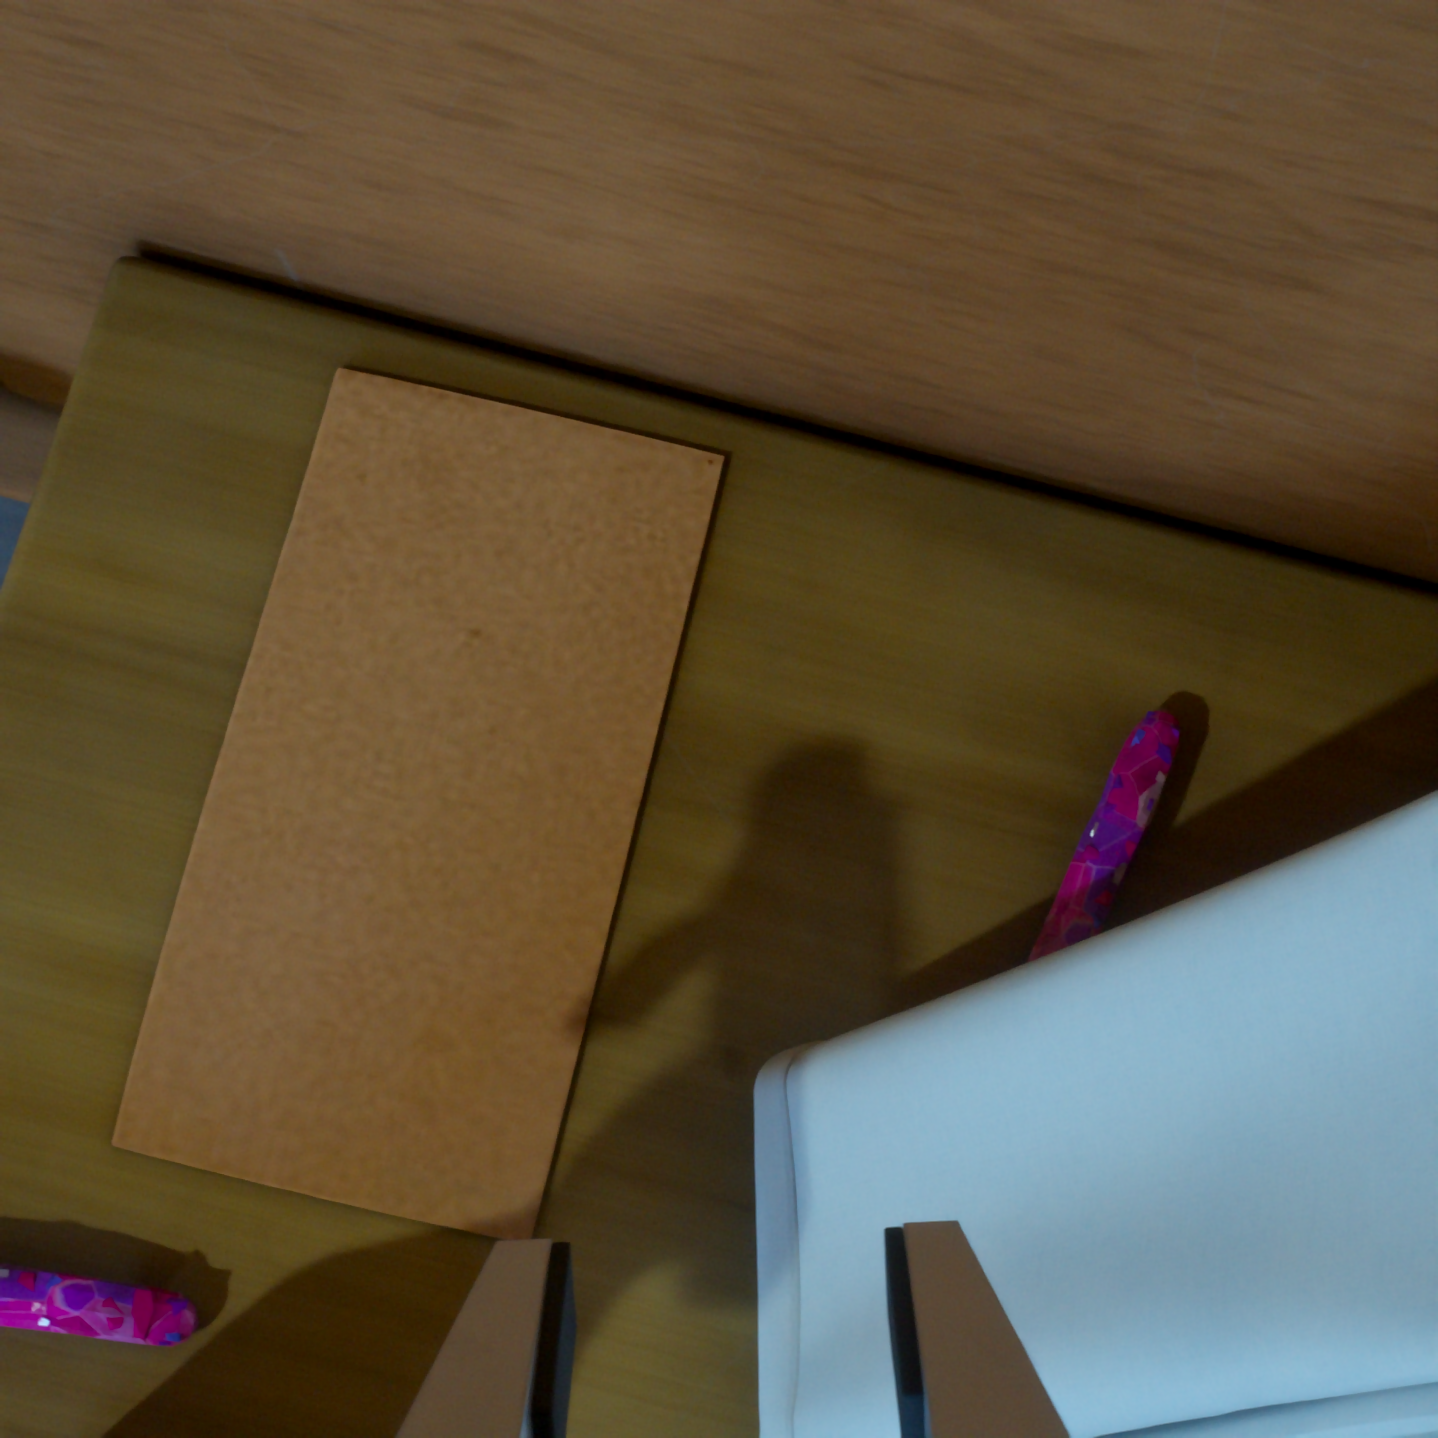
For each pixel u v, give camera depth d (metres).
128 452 0.693
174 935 0.659
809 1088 0.620
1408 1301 0.472
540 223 0.640
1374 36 0.483
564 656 0.681
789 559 0.693
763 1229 0.621
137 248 0.716
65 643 0.679
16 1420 0.631
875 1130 0.599
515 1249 0.287
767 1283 0.616
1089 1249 0.541
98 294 0.754
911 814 0.678
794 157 0.578
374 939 0.661
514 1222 0.645
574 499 0.692
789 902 0.671
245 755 0.671
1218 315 0.597
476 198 0.636
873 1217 0.599
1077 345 0.628
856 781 0.679
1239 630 0.694
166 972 0.657
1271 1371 0.494
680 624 0.685
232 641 0.681
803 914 0.670
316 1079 0.652
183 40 0.599
